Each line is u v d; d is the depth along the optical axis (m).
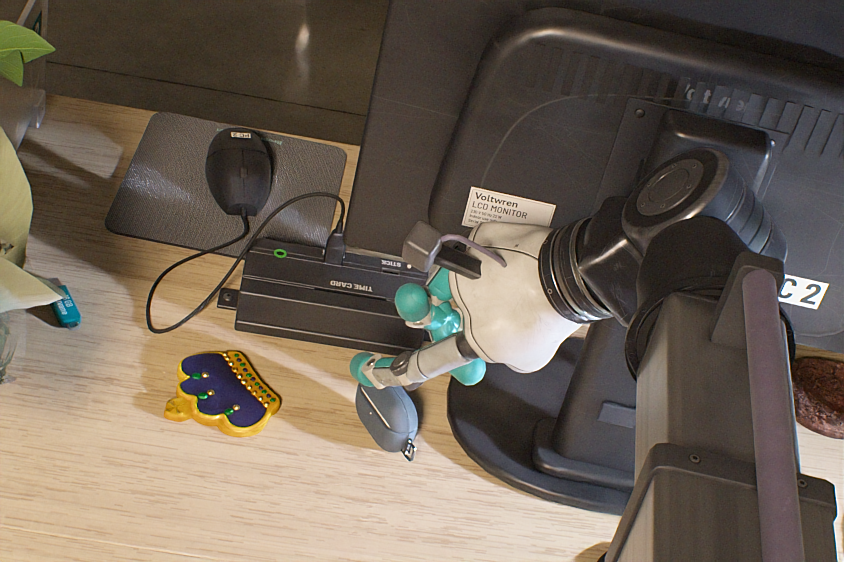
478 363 0.895
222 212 1.242
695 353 0.642
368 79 3.347
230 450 1.024
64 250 1.163
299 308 1.111
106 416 1.026
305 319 1.117
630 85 0.920
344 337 1.130
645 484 0.573
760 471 0.528
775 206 0.967
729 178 0.744
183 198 1.247
